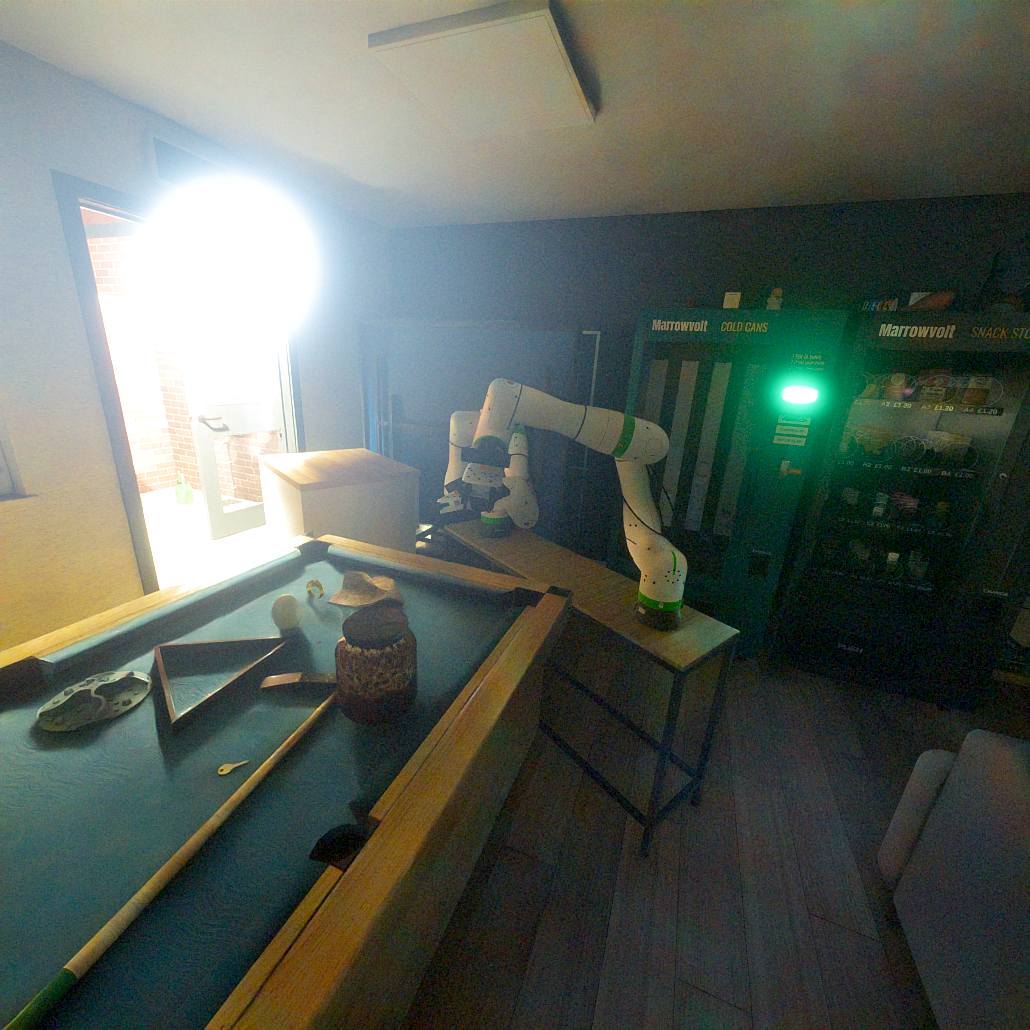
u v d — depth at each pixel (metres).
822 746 1.961
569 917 1.290
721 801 1.675
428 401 2.933
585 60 1.435
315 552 1.745
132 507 2.084
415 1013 1.081
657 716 2.076
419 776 0.774
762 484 2.187
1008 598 1.952
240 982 0.508
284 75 1.606
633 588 1.676
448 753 0.823
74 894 0.614
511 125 1.774
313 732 0.903
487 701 0.957
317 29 1.371
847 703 2.238
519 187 2.469
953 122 1.643
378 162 2.265
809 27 1.249
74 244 1.750
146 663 1.071
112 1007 0.512
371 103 1.748
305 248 2.741
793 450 2.100
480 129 1.818
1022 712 2.250
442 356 2.812
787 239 2.537
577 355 2.507
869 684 2.250
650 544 1.454
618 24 1.280
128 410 4.543
